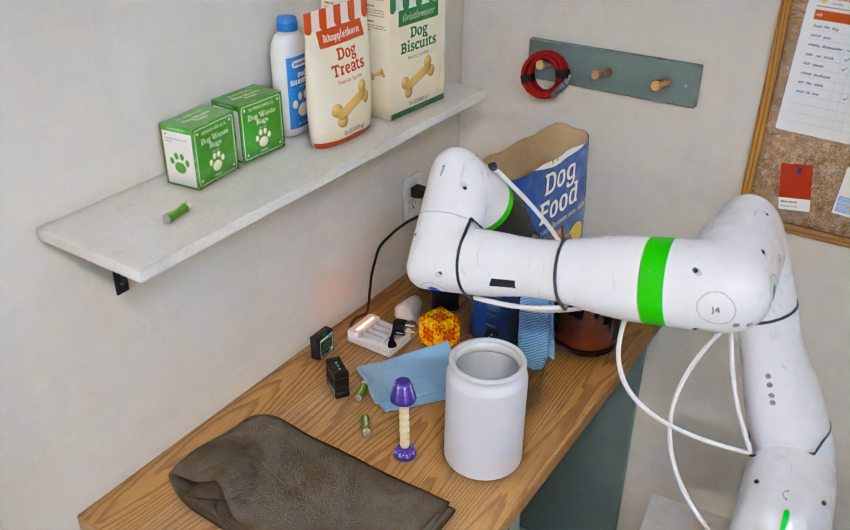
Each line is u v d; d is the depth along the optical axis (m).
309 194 1.712
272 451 1.519
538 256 1.239
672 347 2.060
